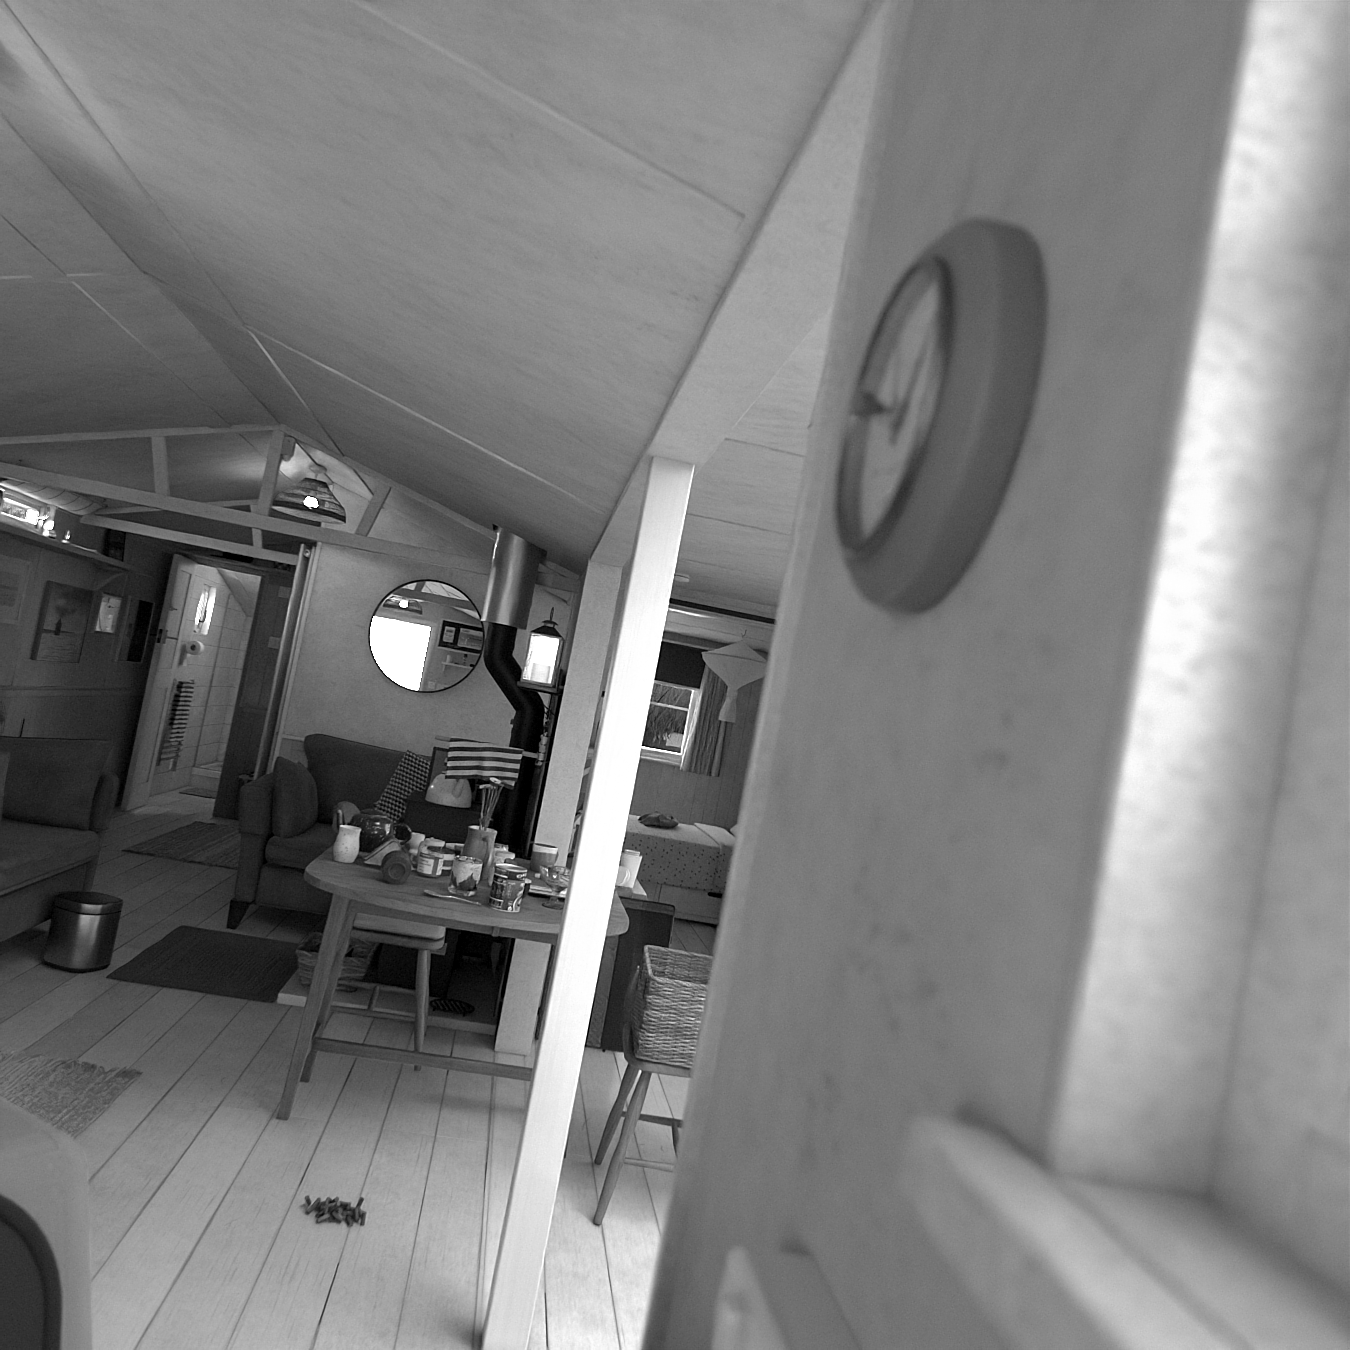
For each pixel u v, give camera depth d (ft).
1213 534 1.062
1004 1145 1.077
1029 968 1.143
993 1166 1.012
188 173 6.948
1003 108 1.745
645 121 3.875
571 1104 7.740
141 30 5.187
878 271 2.336
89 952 14.070
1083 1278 0.812
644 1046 9.966
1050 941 1.112
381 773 19.942
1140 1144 1.041
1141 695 1.049
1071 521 1.243
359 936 12.771
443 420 10.544
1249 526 1.067
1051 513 1.297
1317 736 1.025
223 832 25.839
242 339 11.284
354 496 21.161
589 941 7.775
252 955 16.203
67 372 13.273
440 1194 9.896
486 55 3.957
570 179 4.564
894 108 2.478
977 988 1.250
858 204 2.485
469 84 4.212
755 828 2.428
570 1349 7.908
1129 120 1.294
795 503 12.248
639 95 3.739
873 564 1.608
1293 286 1.078
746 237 4.326
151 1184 9.114
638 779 33.622
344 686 21.076
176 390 14.262
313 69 4.721
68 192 8.770
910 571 1.535
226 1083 11.456
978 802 1.342
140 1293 7.611
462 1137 11.221
